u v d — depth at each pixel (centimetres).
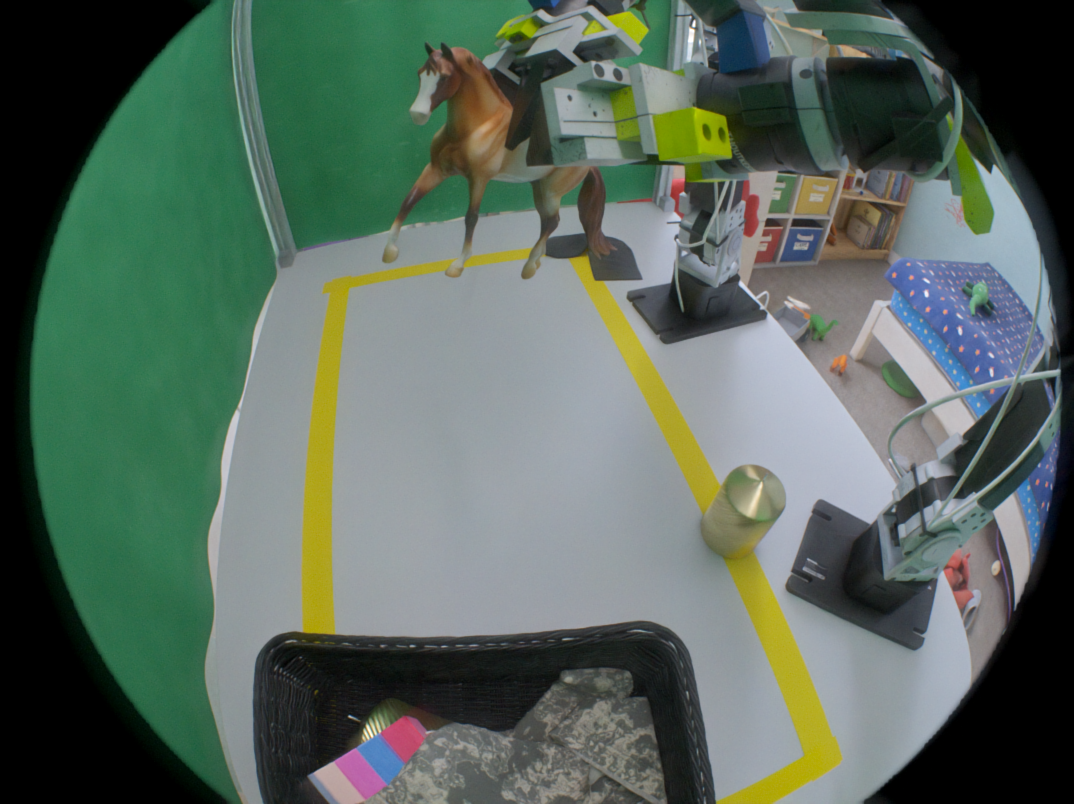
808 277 220.6
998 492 23.8
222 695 33.7
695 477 53.7
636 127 17.9
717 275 65.0
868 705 33.0
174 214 43.8
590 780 28.8
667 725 31.6
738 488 42.5
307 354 68.0
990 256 156.5
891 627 37.9
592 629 33.8
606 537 48.8
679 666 31.5
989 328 116.6
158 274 41.5
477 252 86.7
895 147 13.2
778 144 17.7
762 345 69.7
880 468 53.6
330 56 64.0
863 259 240.4
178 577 35.5
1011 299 136.2
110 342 31.1
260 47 56.8
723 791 29.8
